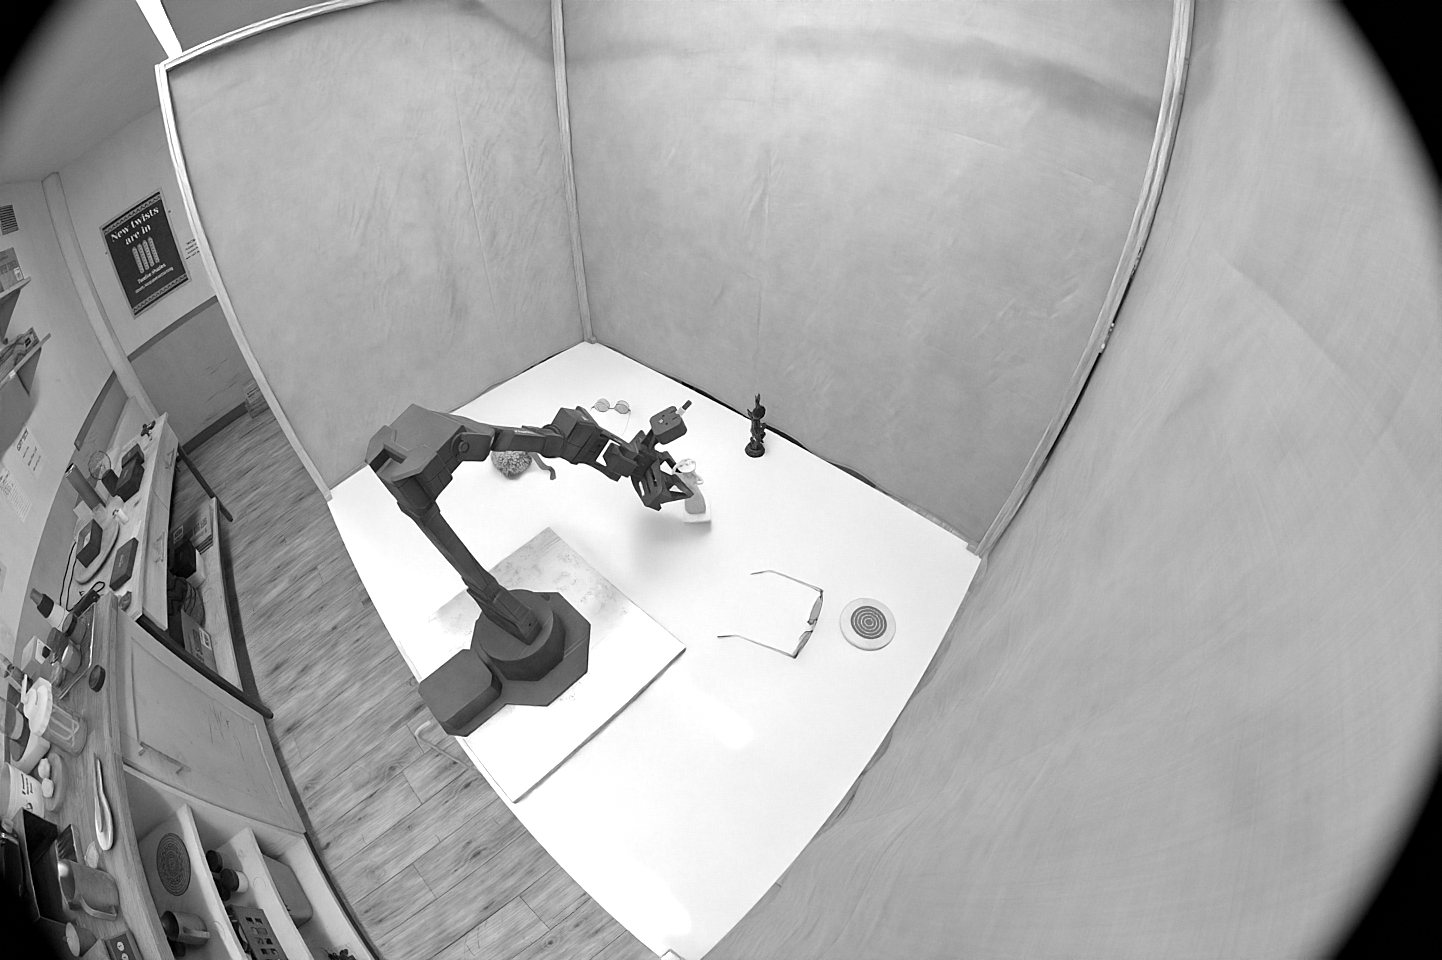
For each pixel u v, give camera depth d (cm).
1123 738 11.4
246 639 140.8
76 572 66.6
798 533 91.8
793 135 68.7
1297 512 6.8
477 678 62.7
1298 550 6.3
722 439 111.3
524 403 122.1
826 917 26.2
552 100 92.8
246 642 139.8
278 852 77.2
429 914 85.2
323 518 191.8
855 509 96.0
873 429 94.3
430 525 44.2
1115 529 24.4
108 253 119.4
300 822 88.2
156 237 147.6
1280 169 7.4
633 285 118.9
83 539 72.6
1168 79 23.6
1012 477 75.0
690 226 96.6
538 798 56.6
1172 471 18.7
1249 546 9.1
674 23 66.2
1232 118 12.7
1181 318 23.9
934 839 20.4
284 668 135.4
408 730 127.6
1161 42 21.7
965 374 73.0
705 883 48.7
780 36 57.2
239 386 250.4
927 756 38.0
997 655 38.3
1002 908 10.2
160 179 130.1
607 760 61.5
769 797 57.6
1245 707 5.7
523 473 103.5
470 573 52.1
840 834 43.6
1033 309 58.5
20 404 53.1
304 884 73.9
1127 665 14.9
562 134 99.8
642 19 68.7
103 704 38.4
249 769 83.5
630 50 75.3
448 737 127.9
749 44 61.4
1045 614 31.4
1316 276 6.2
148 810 39.8
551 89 90.6
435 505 43.9
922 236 65.4
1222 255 16.2
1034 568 45.4
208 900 35.6
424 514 42.7
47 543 61.0
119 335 150.6
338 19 45.9
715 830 54.3
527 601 69.6
